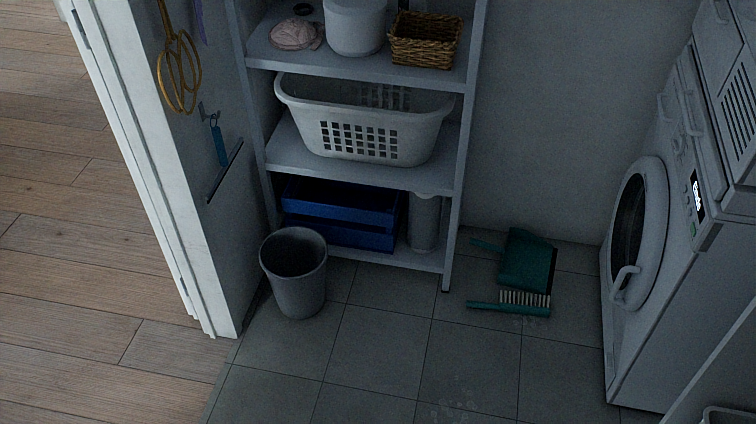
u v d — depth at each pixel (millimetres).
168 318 2051
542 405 1828
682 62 1563
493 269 2188
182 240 1653
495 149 2042
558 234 2267
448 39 1602
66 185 2503
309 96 1906
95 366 1927
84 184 2507
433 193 1784
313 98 1918
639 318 1608
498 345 1971
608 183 2045
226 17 1574
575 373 1902
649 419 1798
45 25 3397
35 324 2037
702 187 1299
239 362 1931
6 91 2961
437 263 2042
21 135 2728
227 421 1796
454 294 2112
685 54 1548
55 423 1798
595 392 1857
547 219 2224
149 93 1289
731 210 1203
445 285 2086
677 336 1518
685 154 1432
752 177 1136
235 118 1726
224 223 1761
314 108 1659
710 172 1264
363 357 1942
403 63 1540
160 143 1394
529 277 2160
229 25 1513
